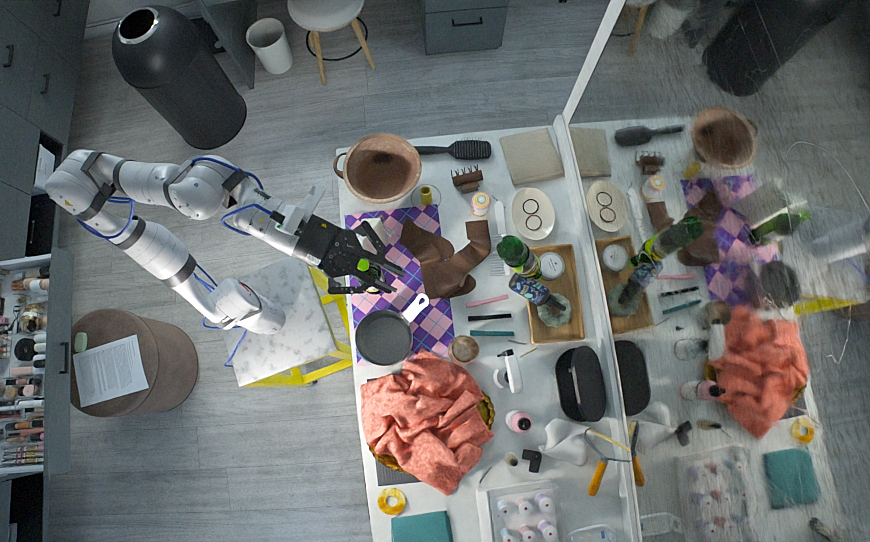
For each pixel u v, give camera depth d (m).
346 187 1.366
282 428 2.045
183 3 2.481
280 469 2.005
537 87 2.396
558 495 1.166
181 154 2.361
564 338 1.253
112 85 2.483
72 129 2.426
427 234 1.324
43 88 1.969
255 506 1.968
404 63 2.445
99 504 1.972
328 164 2.321
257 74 2.457
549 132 1.392
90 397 1.647
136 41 1.655
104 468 2.009
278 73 2.444
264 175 2.317
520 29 2.484
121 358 1.678
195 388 2.090
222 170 0.709
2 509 1.542
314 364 2.106
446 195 1.353
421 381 1.183
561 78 2.407
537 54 2.444
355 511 1.960
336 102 2.400
